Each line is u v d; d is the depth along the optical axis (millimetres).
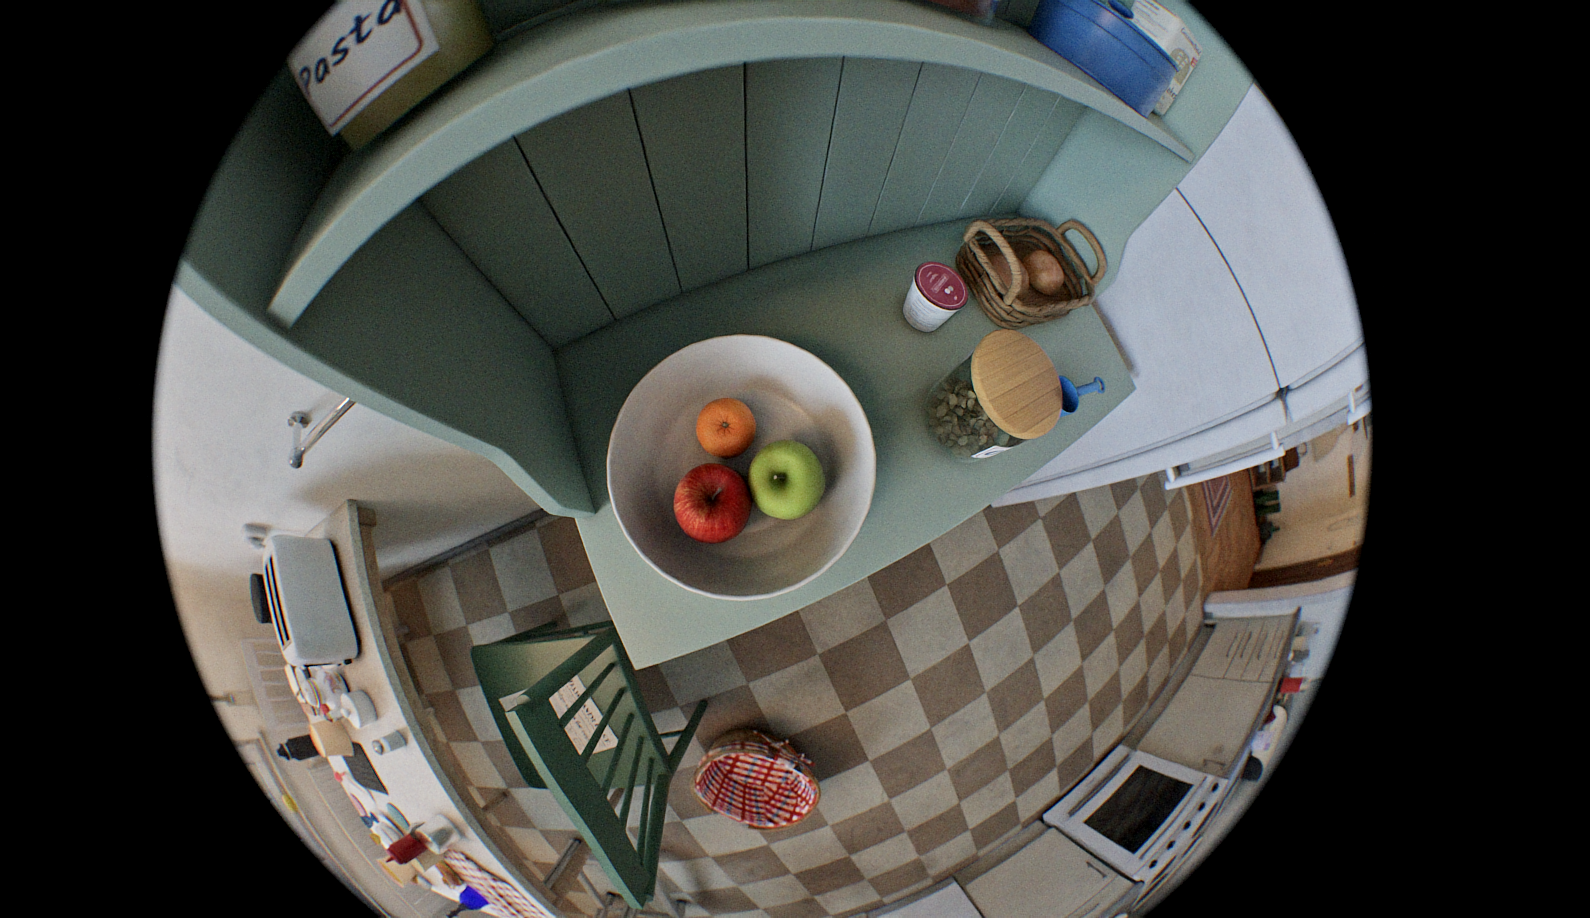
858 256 491
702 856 854
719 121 251
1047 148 367
